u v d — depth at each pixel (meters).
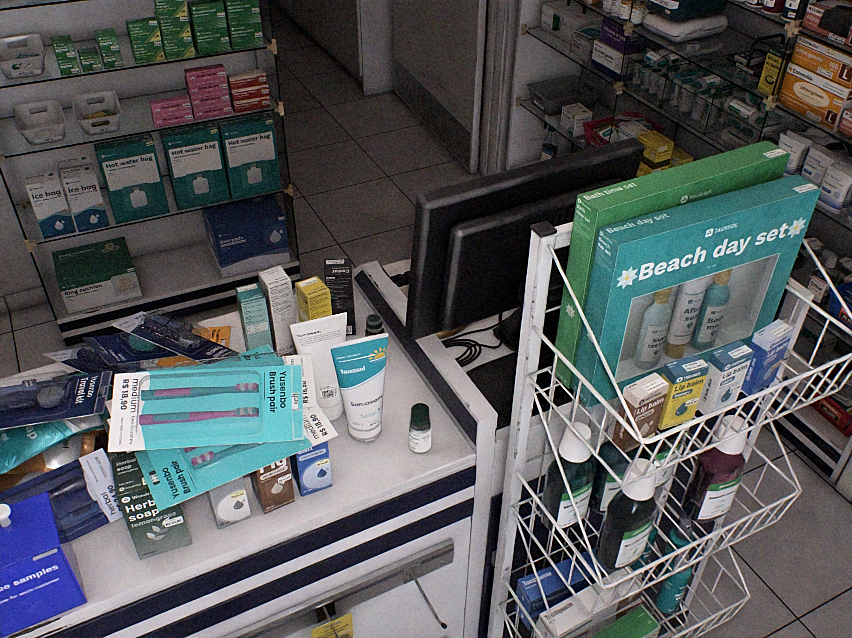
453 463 1.079
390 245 3.233
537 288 0.900
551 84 3.302
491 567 1.291
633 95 3.122
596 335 0.878
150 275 2.857
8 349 2.724
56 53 2.189
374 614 1.214
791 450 2.422
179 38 2.308
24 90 2.452
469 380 1.109
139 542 0.938
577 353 0.928
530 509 1.240
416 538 1.136
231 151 2.577
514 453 1.078
